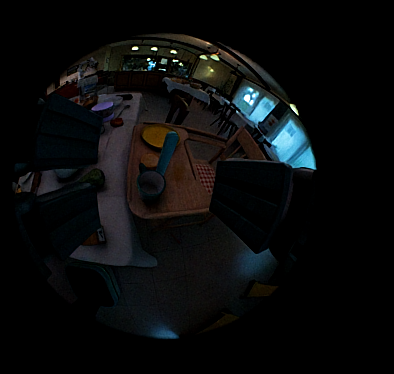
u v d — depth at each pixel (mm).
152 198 238
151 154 333
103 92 2396
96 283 402
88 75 1730
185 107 614
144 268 762
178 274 787
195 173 385
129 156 324
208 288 722
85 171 288
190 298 641
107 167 315
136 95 666
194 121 2133
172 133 171
